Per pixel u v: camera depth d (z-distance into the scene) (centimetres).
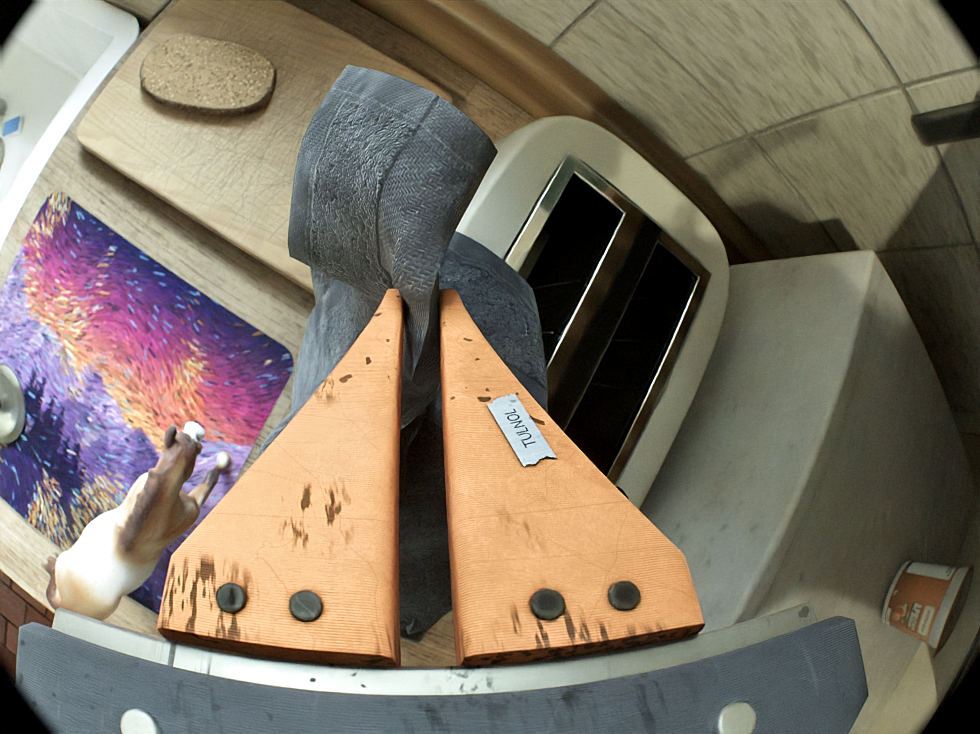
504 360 21.3
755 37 25.5
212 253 35.6
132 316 33.4
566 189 25.9
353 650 5.5
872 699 30.1
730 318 32.3
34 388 30.1
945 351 37.9
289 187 35.3
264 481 7.3
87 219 31.4
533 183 23.4
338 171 11.8
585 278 25.1
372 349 10.2
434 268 10.8
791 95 28.0
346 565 6.4
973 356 34.5
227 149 33.5
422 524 17.6
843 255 25.1
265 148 34.5
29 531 29.6
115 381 33.1
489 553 6.7
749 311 30.9
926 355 26.4
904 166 25.5
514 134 24.8
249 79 32.4
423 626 22.0
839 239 37.7
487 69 40.4
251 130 34.0
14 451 29.2
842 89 24.3
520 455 8.2
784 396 25.0
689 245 26.6
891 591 26.4
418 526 17.6
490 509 7.3
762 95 29.9
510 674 5.8
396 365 9.9
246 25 32.9
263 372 37.3
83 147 30.7
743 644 6.0
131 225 33.0
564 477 7.9
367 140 11.1
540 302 28.5
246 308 36.7
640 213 25.3
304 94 35.2
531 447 8.3
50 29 33.6
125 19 31.1
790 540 21.1
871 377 23.1
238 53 31.8
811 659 5.0
